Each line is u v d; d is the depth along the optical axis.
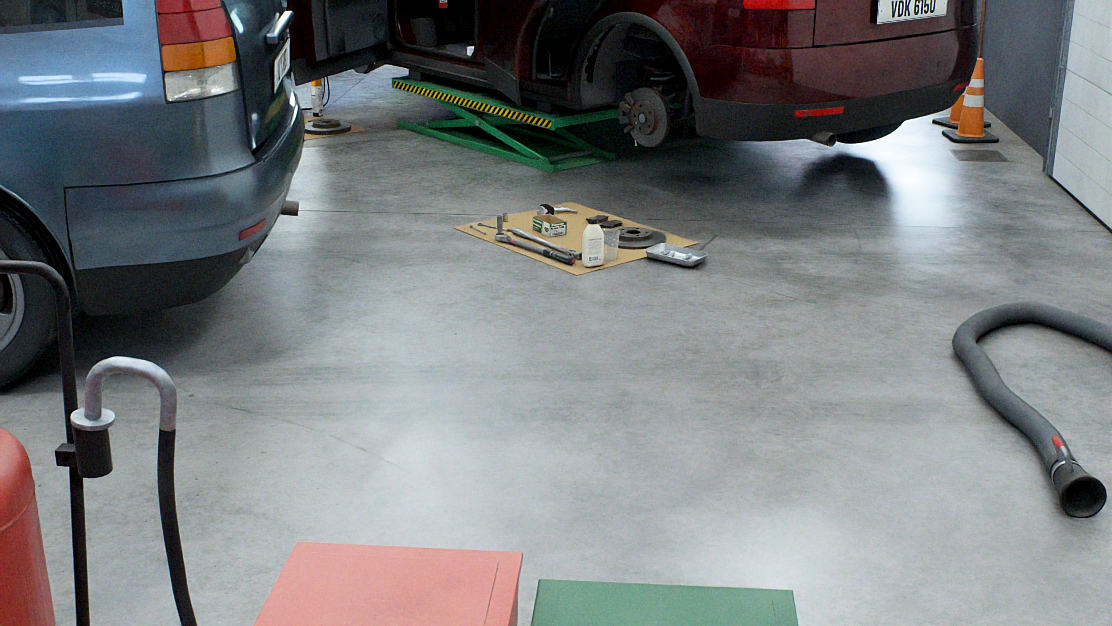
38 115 3.737
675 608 2.017
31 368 4.232
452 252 5.419
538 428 3.826
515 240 5.481
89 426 2.149
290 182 4.665
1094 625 2.867
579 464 3.609
